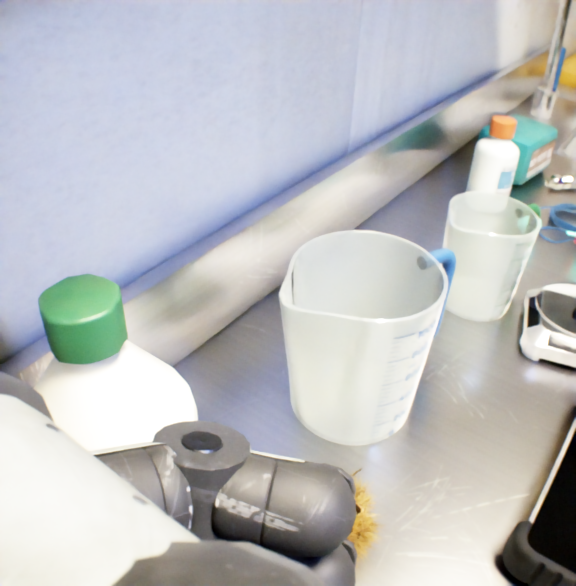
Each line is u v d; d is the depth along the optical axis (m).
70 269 0.411
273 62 0.505
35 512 0.059
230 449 0.142
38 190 0.362
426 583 0.370
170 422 0.256
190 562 0.054
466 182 0.863
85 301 0.225
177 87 0.425
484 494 0.428
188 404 0.272
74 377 0.234
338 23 0.562
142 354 0.260
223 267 0.532
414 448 0.463
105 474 0.071
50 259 0.392
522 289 0.645
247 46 0.468
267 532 0.132
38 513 0.059
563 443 0.468
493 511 0.416
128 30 0.366
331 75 0.591
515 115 0.911
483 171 0.753
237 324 0.581
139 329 0.468
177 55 0.411
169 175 0.458
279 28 0.492
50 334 0.221
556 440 0.470
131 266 0.463
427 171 0.876
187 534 0.067
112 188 0.414
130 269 0.464
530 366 0.543
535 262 0.691
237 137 0.508
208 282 0.522
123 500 0.066
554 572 0.337
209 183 0.502
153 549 0.059
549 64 1.079
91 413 0.235
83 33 0.339
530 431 0.478
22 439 0.069
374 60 0.652
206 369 0.529
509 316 0.604
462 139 0.960
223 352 0.548
